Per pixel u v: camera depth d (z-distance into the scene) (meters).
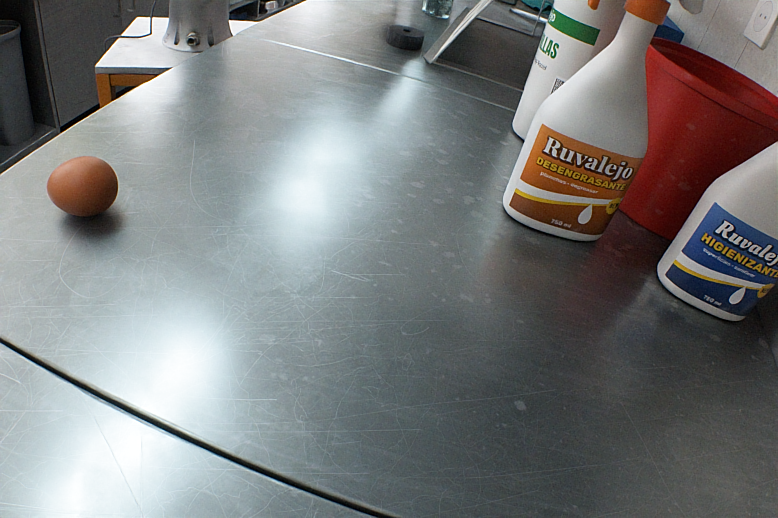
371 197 0.442
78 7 1.575
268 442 0.261
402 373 0.313
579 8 0.467
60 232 0.337
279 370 0.296
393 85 0.635
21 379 0.248
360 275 0.369
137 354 0.281
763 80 0.556
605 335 0.374
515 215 0.454
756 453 0.314
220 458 0.249
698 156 0.429
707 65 0.512
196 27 0.894
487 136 0.579
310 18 0.793
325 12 0.834
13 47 1.387
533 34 0.996
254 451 0.256
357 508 0.251
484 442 0.288
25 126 1.593
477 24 0.972
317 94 0.574
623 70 0.349
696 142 0.423
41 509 0.203
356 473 0.259
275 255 0.366
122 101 0.489
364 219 0.417
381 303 0.353
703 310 0.421
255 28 0.714
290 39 0.700
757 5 0.588
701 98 0.399
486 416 0.301
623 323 0.389
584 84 0.368
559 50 0.504
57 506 0.206
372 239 0.401
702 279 0.403
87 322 0.288
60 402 0.246
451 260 0.401
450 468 0.271
